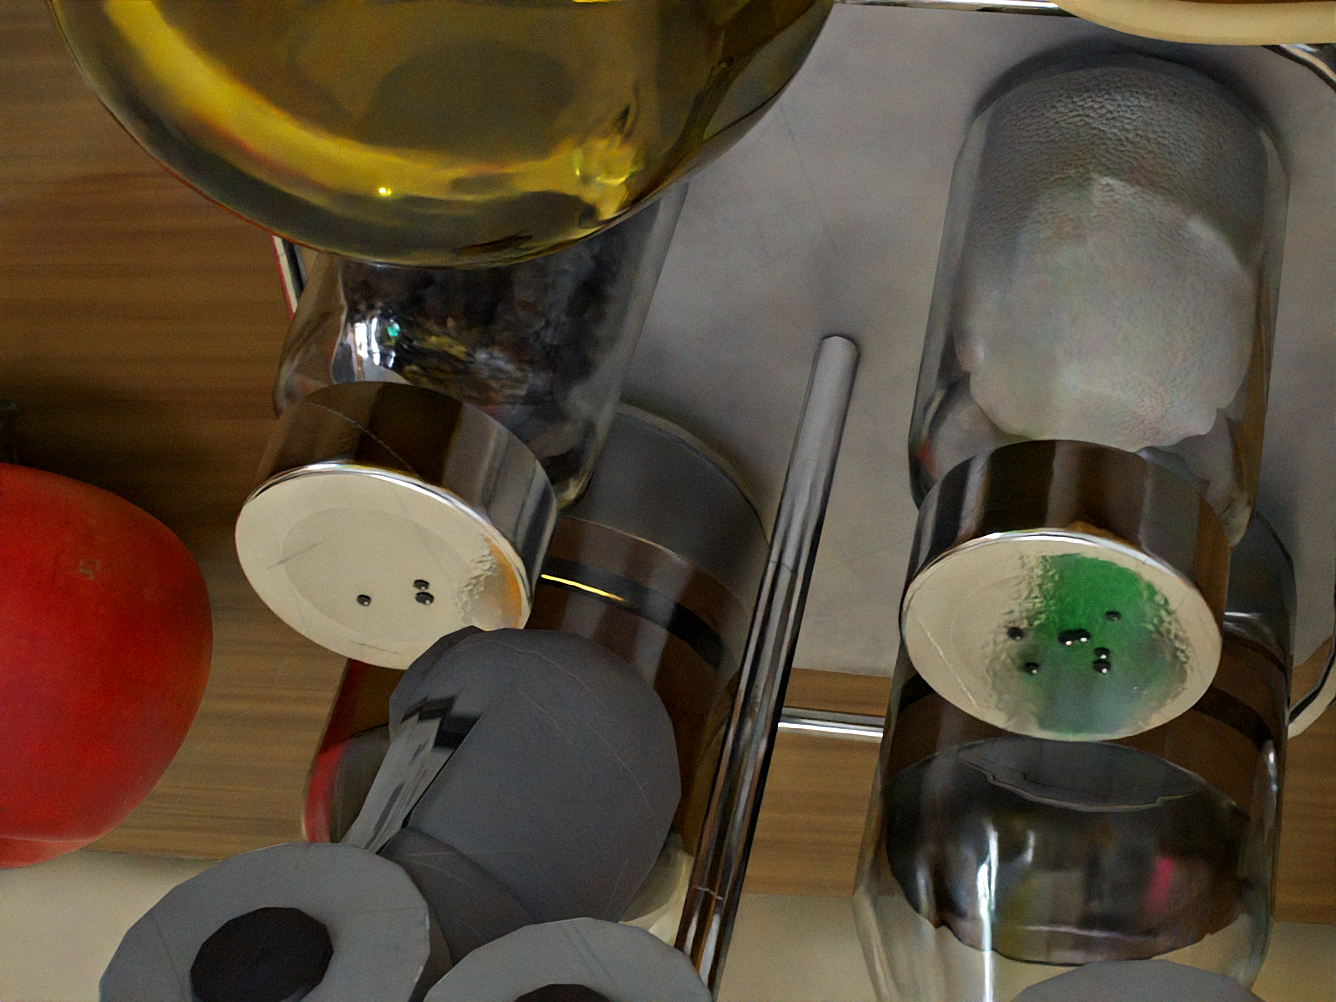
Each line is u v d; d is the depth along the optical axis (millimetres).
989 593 276
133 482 420
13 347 403
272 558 296
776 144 336
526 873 146
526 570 290
